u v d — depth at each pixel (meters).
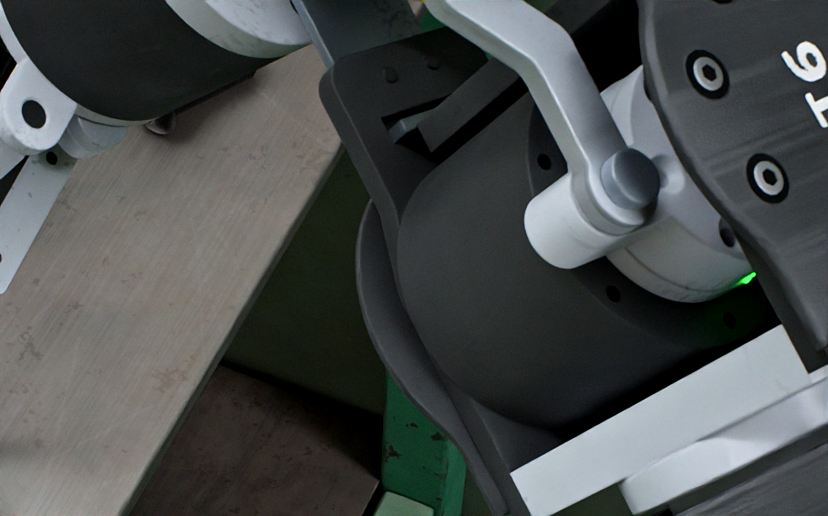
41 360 0.624
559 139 0.294
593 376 0.332
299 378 1.434
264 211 0.655
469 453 0.351
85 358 0.625
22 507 0.596
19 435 0.610
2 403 0.616
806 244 0.284
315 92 0.682
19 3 0.381
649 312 0.318
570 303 0.317
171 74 0.379
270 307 1.372
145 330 0.630
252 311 1.386
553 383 0.336
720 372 0.300
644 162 0.292
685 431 0.310
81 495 0.599
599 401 0.343
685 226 0.304
